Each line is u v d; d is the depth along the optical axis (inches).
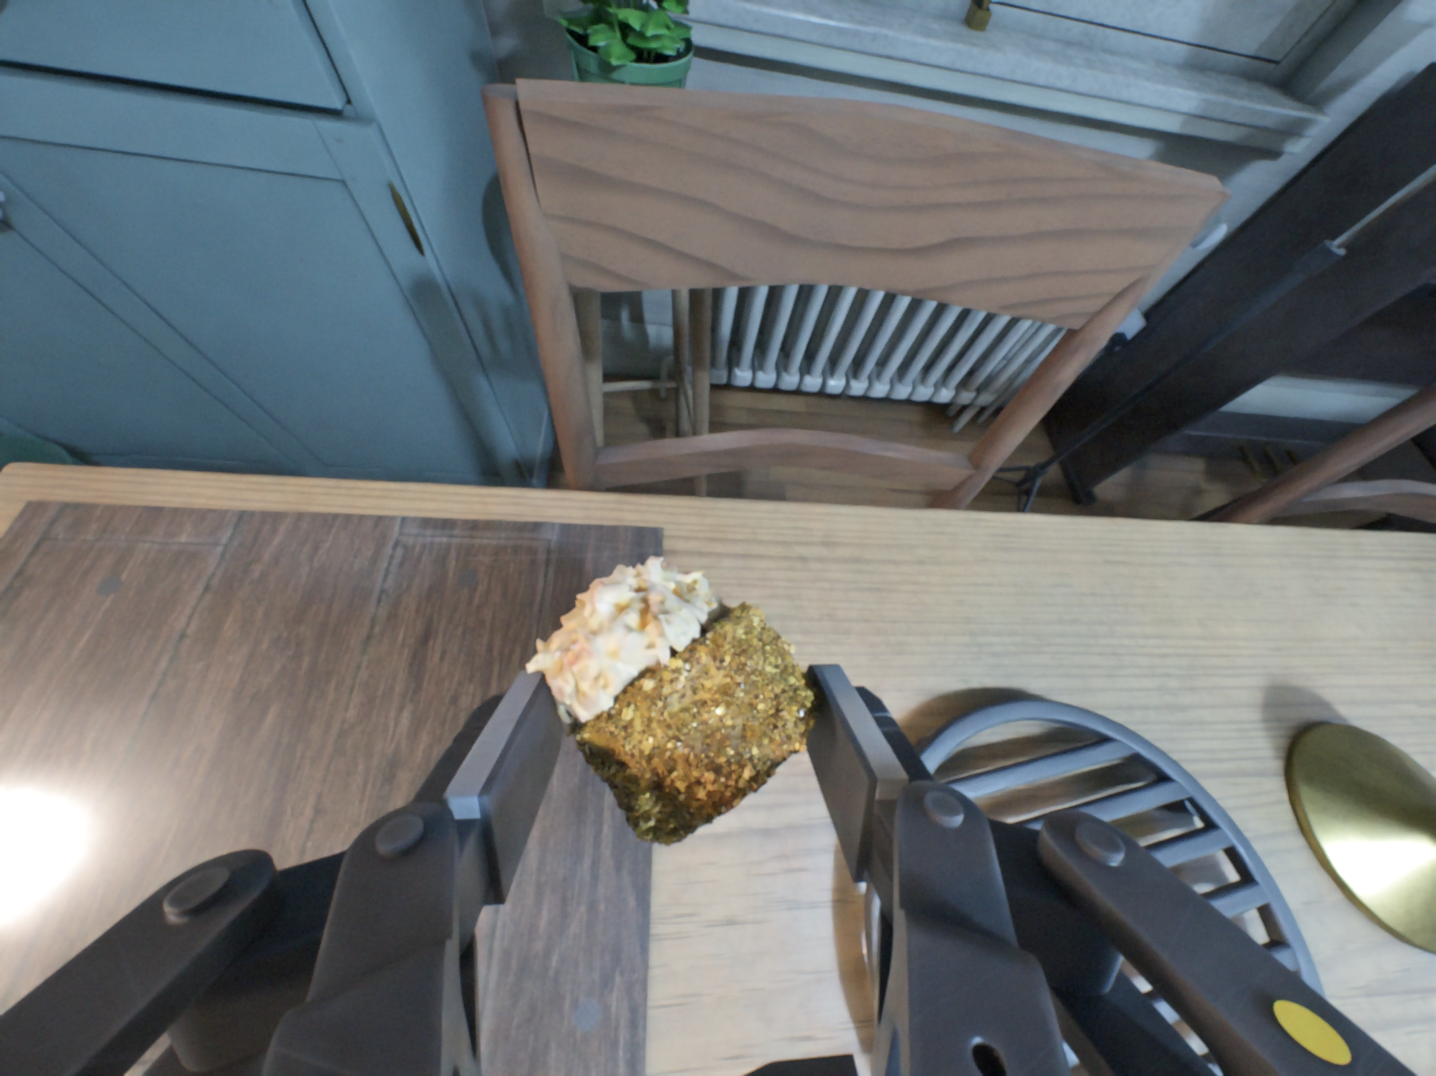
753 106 8.12
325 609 7.77
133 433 30.78
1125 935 2.05
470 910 2.57
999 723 7.89
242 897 2.05
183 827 6.33
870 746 3.12
